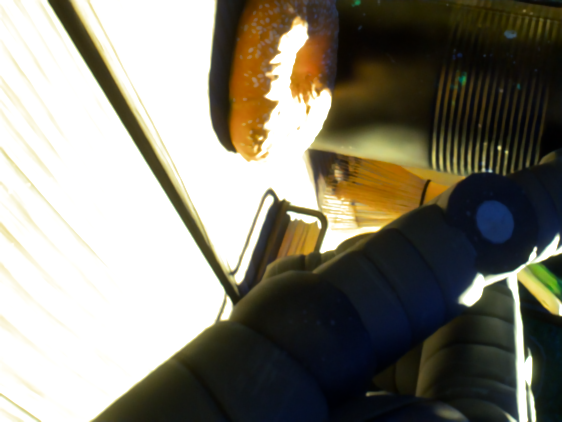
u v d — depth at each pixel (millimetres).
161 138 314
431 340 147
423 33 442
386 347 129
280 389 114
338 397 122
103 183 278
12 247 235
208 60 342
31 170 238
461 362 135
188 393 111
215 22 343
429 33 442
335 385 121
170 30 305
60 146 250
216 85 354
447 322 140
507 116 433
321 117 414
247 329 121
